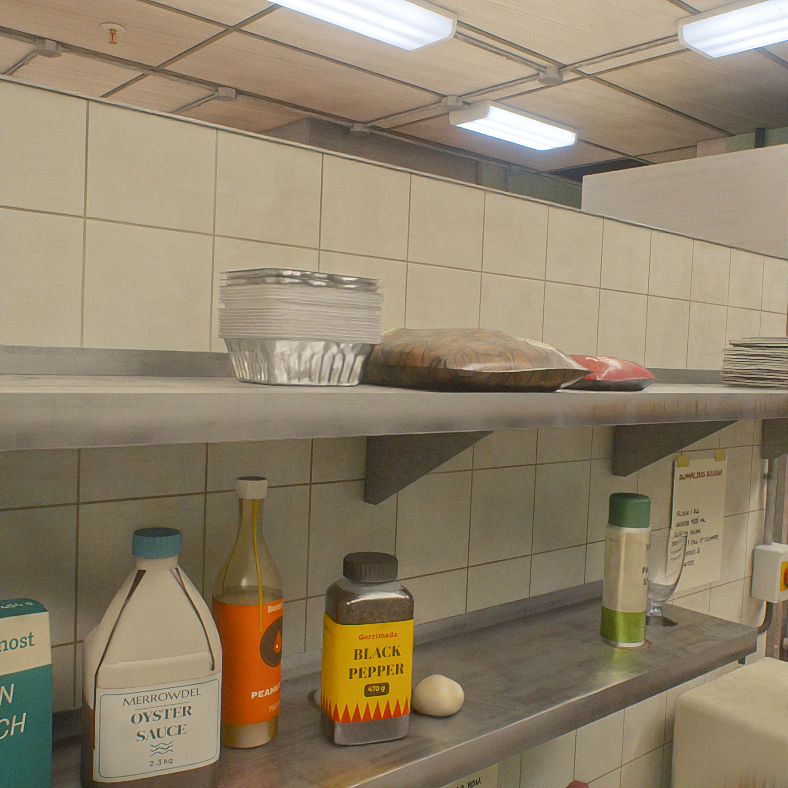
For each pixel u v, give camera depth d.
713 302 1.743
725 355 1.621
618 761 1.619
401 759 0.884
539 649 1.237
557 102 3.638
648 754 1.690
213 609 0.900
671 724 1.741
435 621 1.256
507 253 1.320
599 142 4.269
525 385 0.911
